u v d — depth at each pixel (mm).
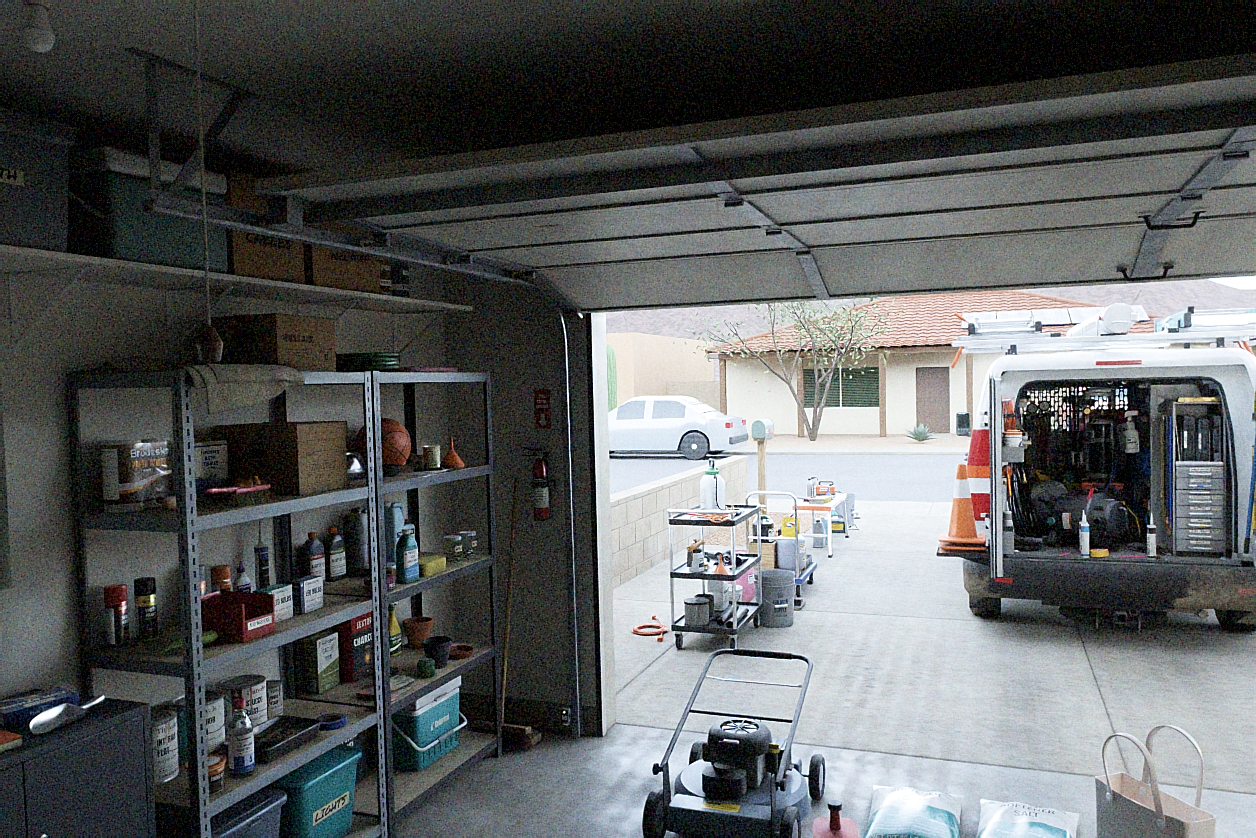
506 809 3964
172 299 3311
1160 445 6342
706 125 2169
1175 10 2243
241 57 2397
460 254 3575
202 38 2262
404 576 3877
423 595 4755
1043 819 3524
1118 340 6151
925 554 9411
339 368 3752
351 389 4234
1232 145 2201
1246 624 6229
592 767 4377
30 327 2746
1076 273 3712
